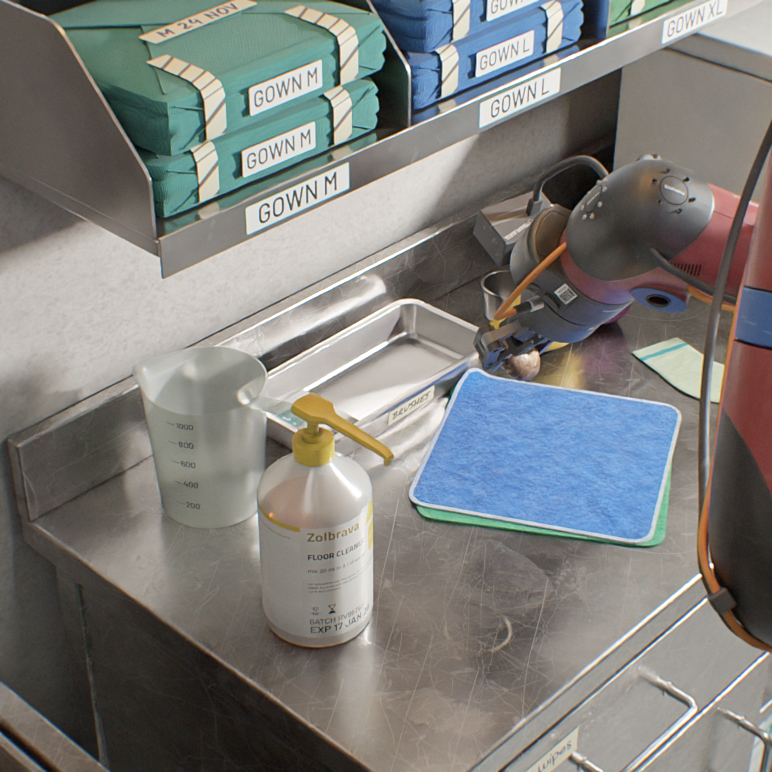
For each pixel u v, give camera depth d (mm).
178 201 1170
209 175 1178
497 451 1584
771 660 1845
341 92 1258
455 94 1367
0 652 1569
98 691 1575
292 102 1213
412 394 1605
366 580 1343
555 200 1940
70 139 1168
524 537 1480
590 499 1520
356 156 1263
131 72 1158
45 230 1402
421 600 1405
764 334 897
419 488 1533
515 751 1291
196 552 1458
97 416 1501
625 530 1482
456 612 1393
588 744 1396
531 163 1919
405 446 1598
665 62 1779
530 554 1459
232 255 1592
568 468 1561
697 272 1217
